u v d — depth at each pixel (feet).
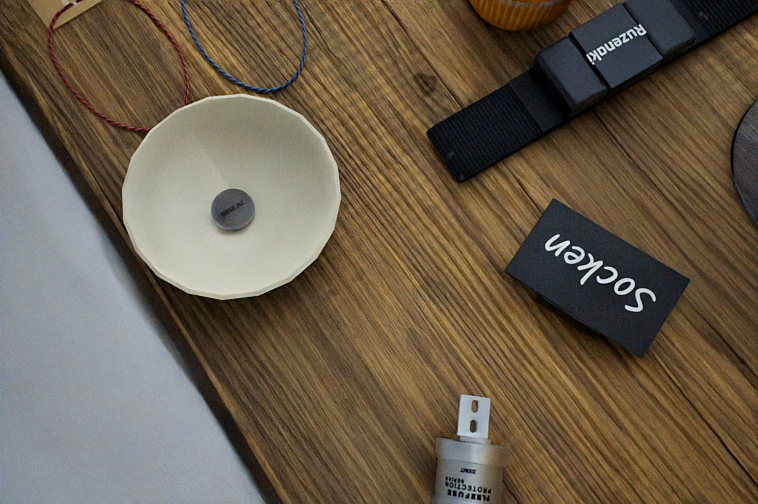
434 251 1.051
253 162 1.075
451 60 1.127
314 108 1.110
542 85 1.085
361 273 1.044
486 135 1.072
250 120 1.056
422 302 1.032
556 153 1.087
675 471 0.973
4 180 0.807
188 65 1.130
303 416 0.995
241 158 1.077
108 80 1.124
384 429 0.989
